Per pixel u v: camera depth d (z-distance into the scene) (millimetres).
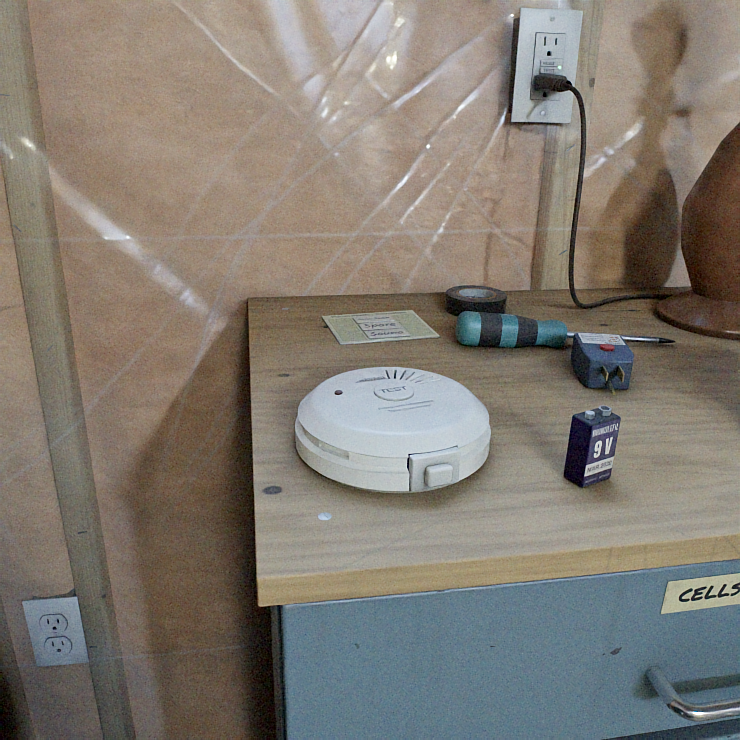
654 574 402
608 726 448
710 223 686
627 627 415
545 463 466
